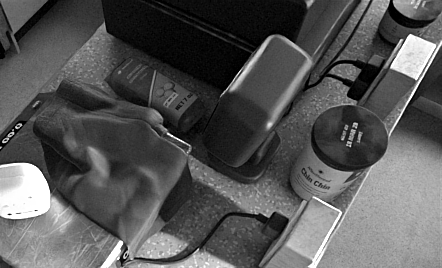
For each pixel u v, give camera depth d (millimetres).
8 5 1701
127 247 547
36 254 497
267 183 643
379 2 765
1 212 476
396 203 1605
